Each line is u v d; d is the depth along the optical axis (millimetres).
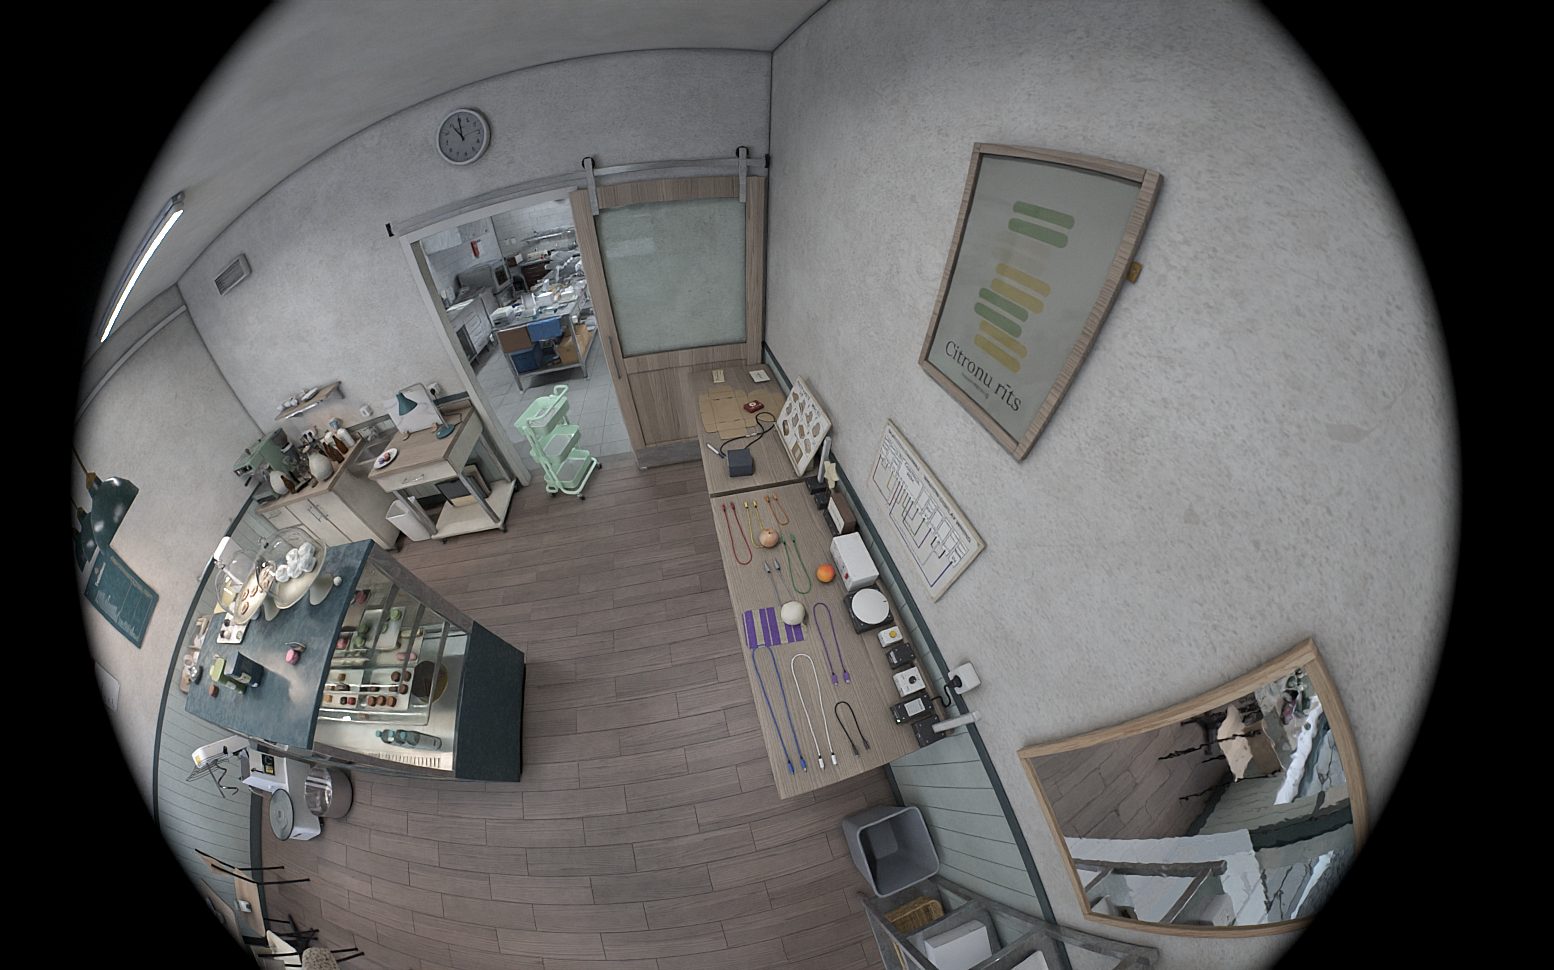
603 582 2225
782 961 862
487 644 1451
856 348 1217
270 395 1300
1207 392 269
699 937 934
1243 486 236
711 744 1598
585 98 1112
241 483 1184
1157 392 341
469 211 1308
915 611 1109
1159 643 359
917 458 974
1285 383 163
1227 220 168
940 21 379
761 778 1490
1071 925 358
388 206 1068
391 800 1056
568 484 2601
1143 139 216
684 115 1315
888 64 581
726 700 1763
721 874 1158
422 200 1146
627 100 1183
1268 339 172
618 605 2119
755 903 1066
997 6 259
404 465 1694
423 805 1107
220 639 432
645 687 1784
